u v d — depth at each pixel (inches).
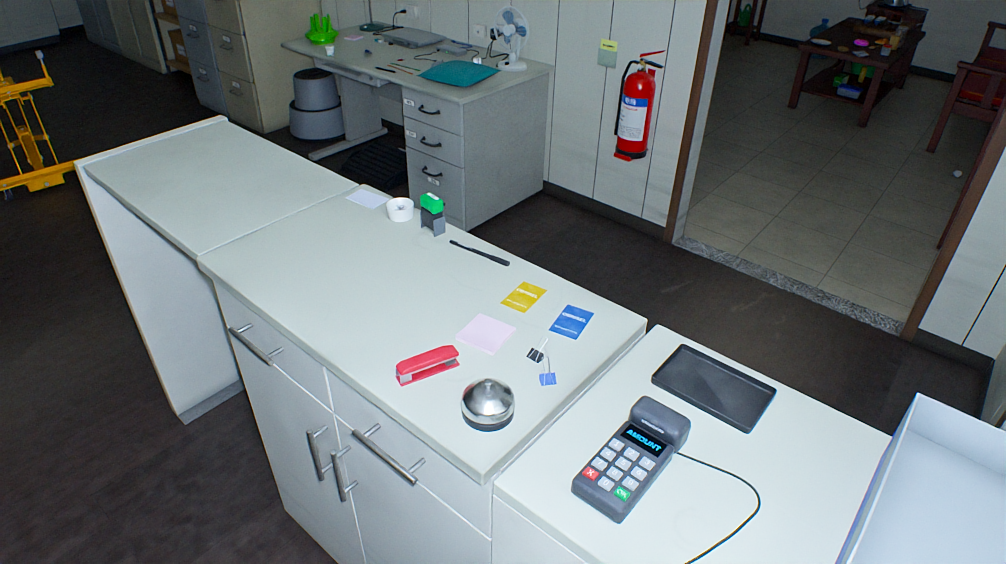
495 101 116.84
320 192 59.78
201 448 81.87
